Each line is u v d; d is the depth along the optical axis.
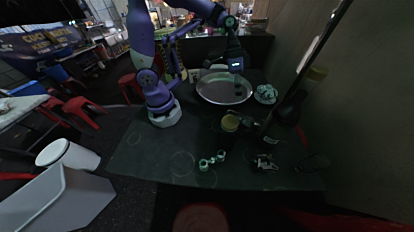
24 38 1.732
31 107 0.725
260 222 0.668
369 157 0.463
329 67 0.669
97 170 1.010
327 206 0.518
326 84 0.702
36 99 0.767
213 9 0.234
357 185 0.503
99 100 1.942
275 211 0.611
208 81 0.641
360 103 0.505
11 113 0.650
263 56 1.490
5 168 1.058
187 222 0.420
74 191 0.539
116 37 3.425
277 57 1.347
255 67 1.641
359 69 0.504
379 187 0.418
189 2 0.212
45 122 1.638
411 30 0.332
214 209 0.446
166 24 2.700
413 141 0.335
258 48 1.412
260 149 0.344
